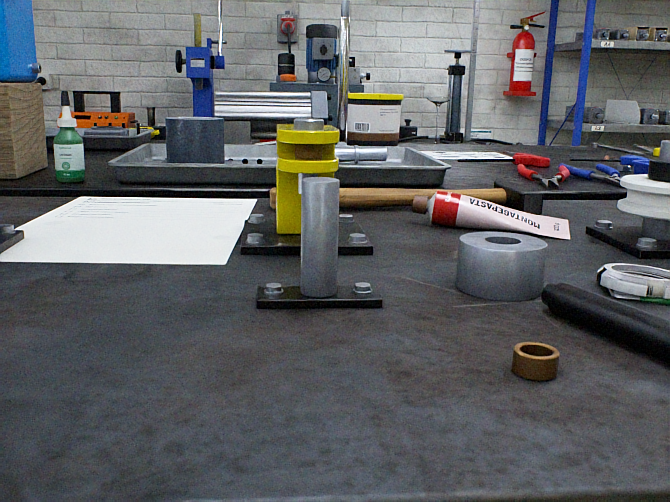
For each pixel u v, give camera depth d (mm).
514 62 3399
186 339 368
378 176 930
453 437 271
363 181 931
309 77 2976
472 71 3053
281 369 332
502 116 3554
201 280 477
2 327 379
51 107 3335
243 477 241
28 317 396
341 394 307
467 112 3097
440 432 275
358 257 550
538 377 325
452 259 551
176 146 971
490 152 1458
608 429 281
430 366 340
